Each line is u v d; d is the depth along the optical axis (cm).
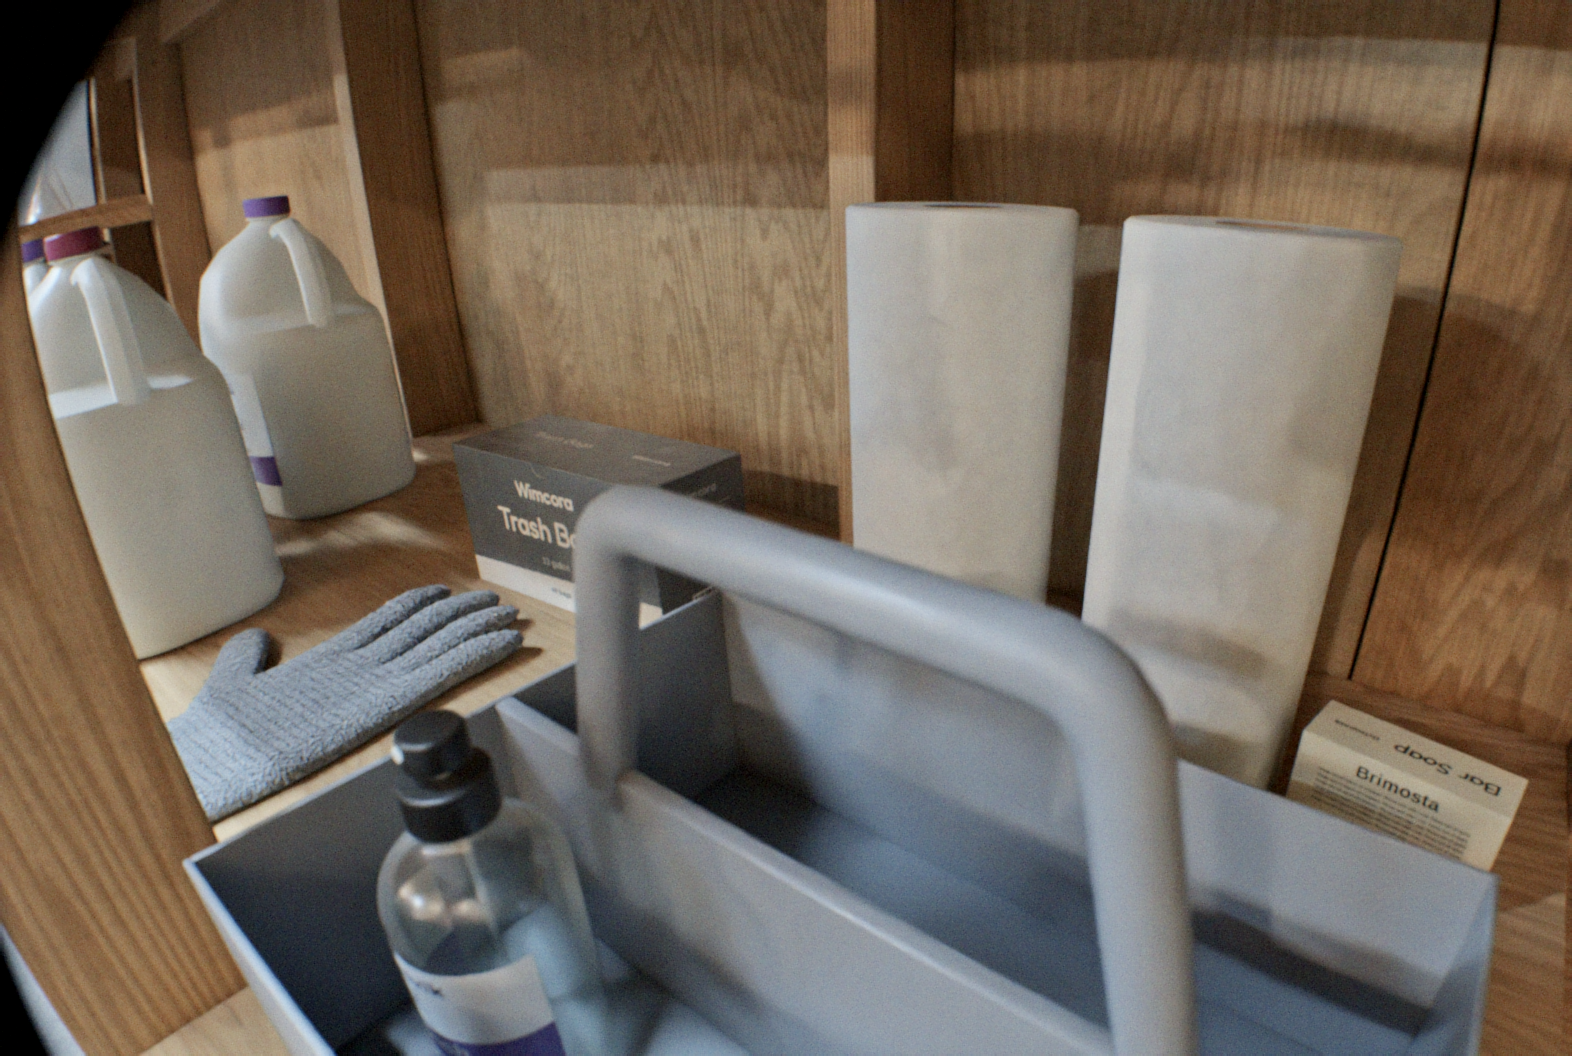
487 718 32.5
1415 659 53.1
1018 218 38.6
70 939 25.8
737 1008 30.2
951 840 38.7
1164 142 50.4
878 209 39.8
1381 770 37.9
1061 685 15.9
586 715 27.2
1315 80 44.5
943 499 44.3
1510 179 41.0
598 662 25.8
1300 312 32.7
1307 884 29.0
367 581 66.2
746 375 77.5
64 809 25.2
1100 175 53.3
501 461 59.6
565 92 77.5
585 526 23.1
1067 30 50.9
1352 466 37.5
